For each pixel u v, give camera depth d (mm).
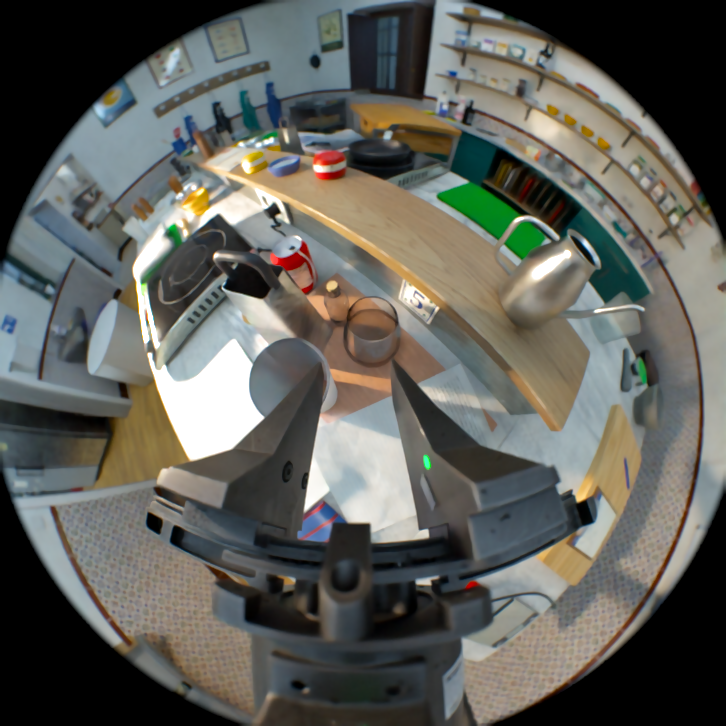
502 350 211
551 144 582
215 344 362
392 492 295
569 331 217
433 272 236
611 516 200
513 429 315
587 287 402
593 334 361
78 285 741
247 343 361
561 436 304
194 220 493
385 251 244
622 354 345
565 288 132
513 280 190
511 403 295
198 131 301
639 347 944
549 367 205
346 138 532
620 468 237
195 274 334
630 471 227
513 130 714
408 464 84
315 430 93
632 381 311
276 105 1166
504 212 448
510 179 1009
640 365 286
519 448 305
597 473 246
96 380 841
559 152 584
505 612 182
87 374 744
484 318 220
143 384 1190
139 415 1184
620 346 352
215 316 378
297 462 72
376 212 266
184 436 304
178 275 339
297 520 69
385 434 318
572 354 208
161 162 868
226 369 337
